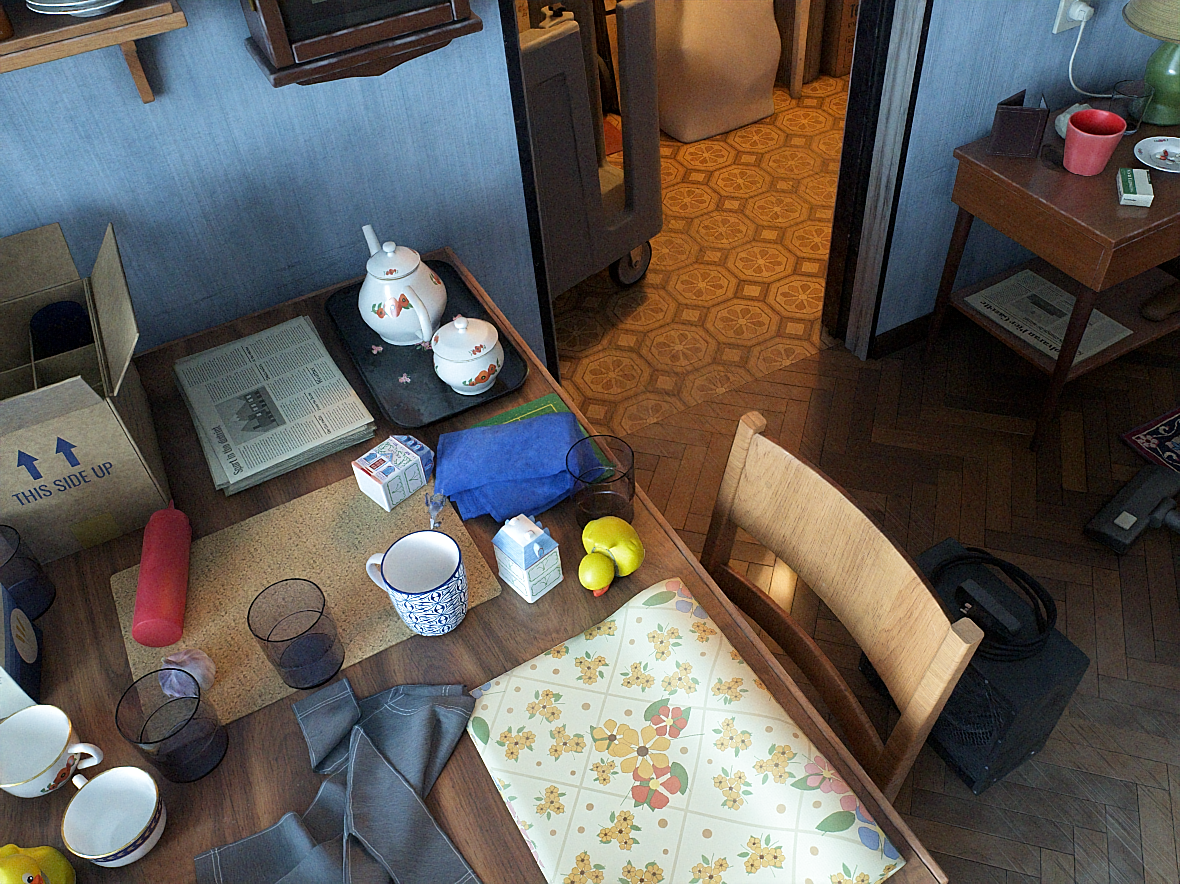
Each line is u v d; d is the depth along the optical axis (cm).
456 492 123.7
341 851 91.8
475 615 111.3
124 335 111.4
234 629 111.9
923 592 99.2
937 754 174.5
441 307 143.8
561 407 134.2
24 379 123.4
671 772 96.1
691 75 316.4
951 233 234.2
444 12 129.4
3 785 93.8
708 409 240.8
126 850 89.3
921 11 187.2
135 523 123.2
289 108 141.3
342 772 98.5
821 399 240.6
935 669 97.8
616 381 250.3
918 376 244.1
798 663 123.4
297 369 141.0
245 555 119.5
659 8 313.5
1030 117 196.5
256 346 145.4
